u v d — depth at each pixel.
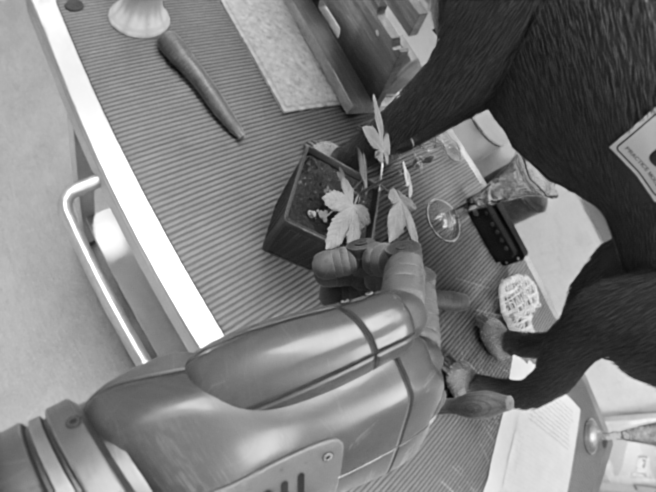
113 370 0.994
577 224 1.690
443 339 0.490
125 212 0.347
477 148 1.650
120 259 0.903
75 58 0.366
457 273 0.548
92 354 0.979
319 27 0.554
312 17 0.556
